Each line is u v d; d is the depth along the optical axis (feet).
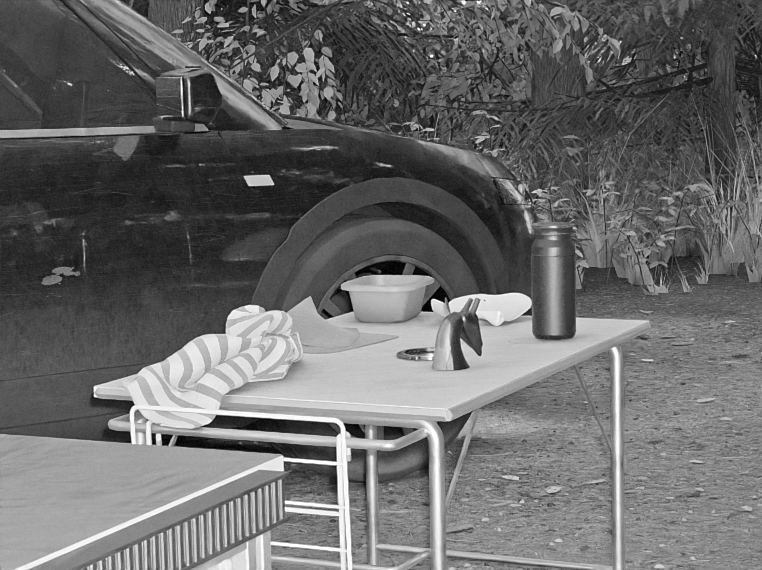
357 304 11.069
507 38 33.617
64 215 15.094
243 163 16.070
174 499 5.105
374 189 16.792
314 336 10.269
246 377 8.849
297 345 9.420
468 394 8.638
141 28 16.098
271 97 32.851
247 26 34.327
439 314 10.972
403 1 37.812
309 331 10.296
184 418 8.715
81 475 5.432
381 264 17.057
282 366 9.154
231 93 16.513
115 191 15.357
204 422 8.661
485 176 17.834
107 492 5.207
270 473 5.448
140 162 15.531
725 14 34.982
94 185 15.258
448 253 17.337
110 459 5.645
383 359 9.710
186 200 15.716
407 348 10.064
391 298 10.983
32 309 14.988
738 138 54.719
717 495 16.462
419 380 9.047
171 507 5.056
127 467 5.527
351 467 16.921
